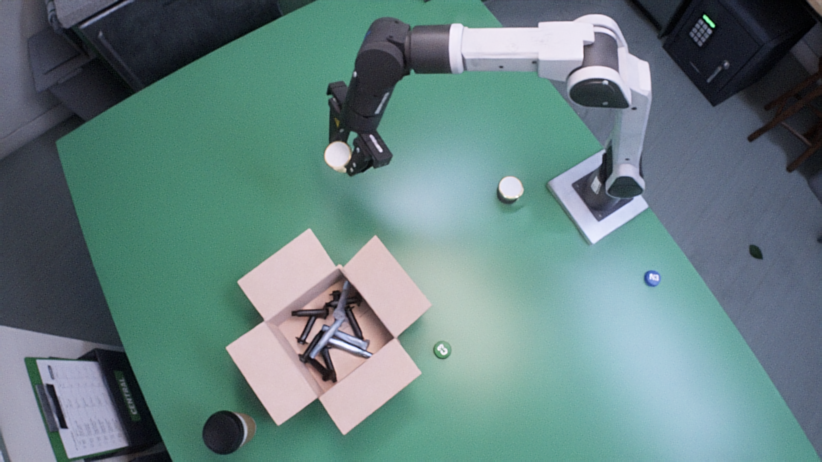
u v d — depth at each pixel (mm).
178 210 901
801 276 1797
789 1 1698
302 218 896
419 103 973
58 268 1794
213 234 886
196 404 792
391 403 797
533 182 921
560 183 901
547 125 959
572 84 521
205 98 978
